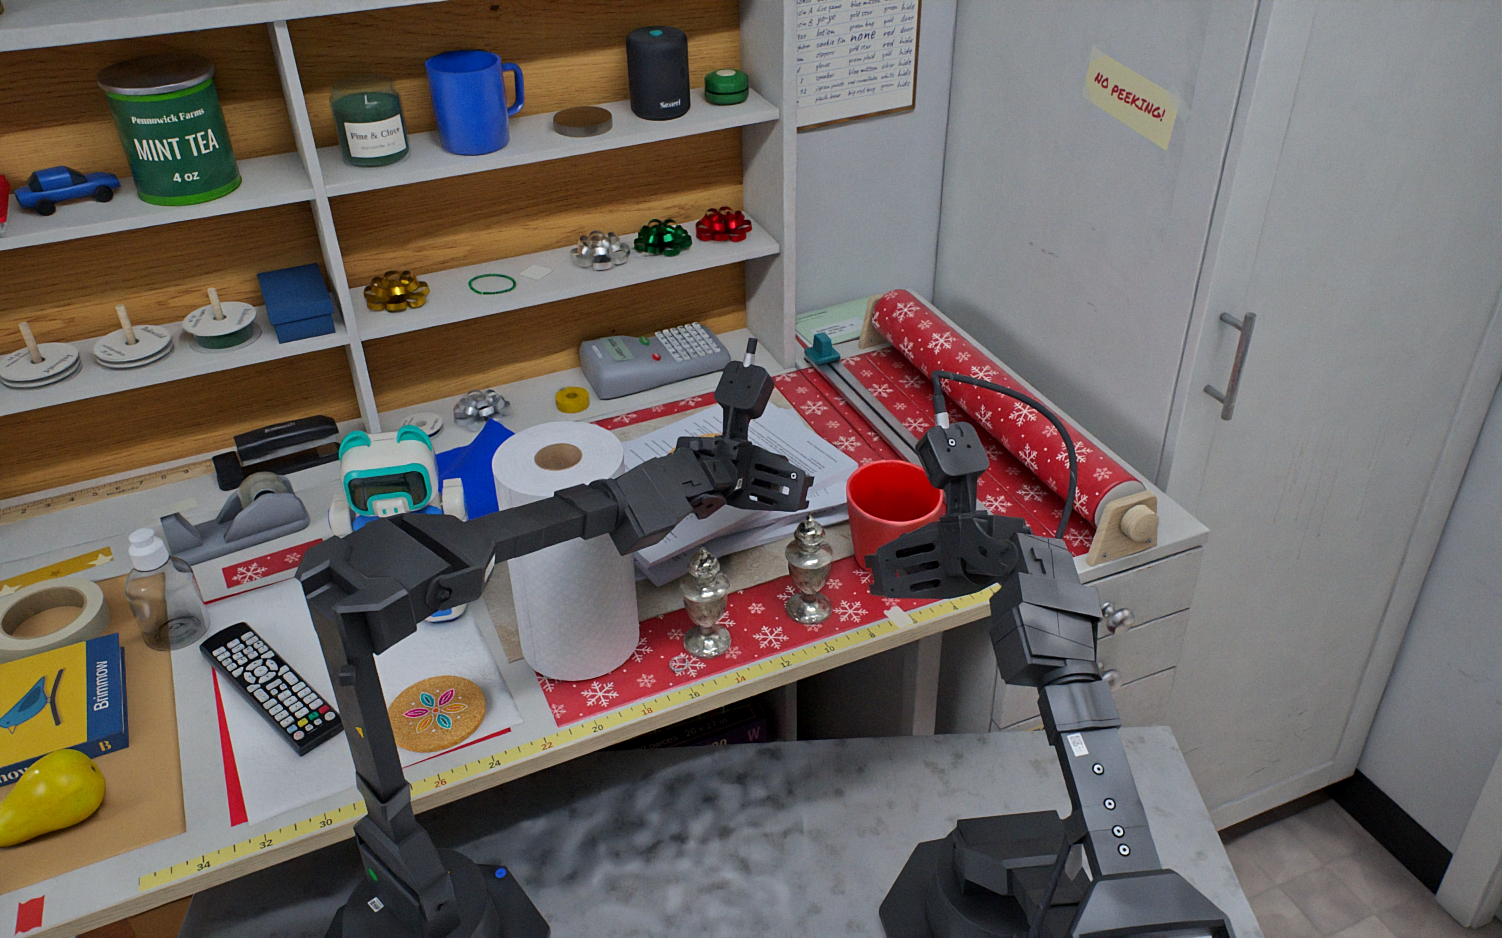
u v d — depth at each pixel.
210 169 1.349
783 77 1.537
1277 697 1.966
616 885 1.220
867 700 1.852
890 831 1.264
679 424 1.561
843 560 1.418
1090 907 0.805
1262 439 1.614
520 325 1.711
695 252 1.656
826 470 1.473
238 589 1.403
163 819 1.147
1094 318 1.623
